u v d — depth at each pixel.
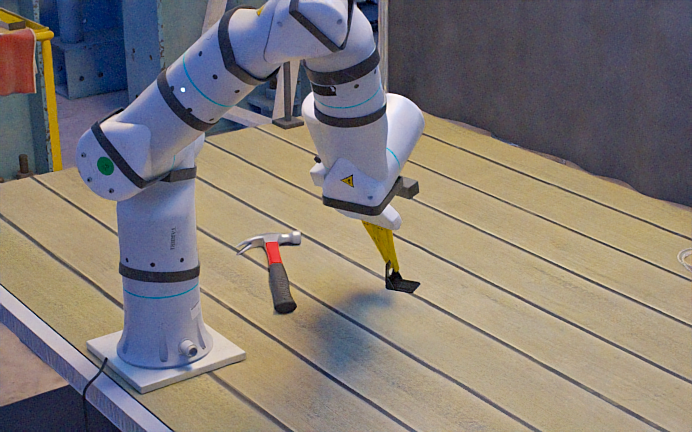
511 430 1.951
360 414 1.997
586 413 1.995
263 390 2.067
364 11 7.651
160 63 5.184
